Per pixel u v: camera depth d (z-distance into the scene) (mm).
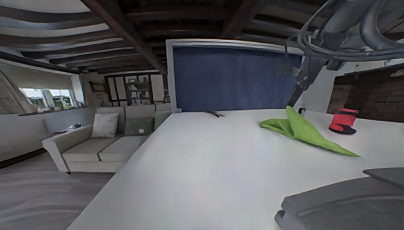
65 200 773
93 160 967
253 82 768
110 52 1794
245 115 614
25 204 728
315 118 489
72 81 2366
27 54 1361
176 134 339
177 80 729
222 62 718
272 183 133
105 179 1085
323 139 198
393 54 82
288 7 821
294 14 966
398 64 1241
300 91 294
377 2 89
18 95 1267
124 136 1387
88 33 1153
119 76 3394
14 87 1233
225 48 688
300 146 224
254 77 757
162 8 935
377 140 220
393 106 1601
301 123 264
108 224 86
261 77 766
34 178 995
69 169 990
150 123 1453
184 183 144
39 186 893
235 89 783
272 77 764
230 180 146
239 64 725
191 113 738
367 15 92
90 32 1154
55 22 834
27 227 591
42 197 782
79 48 1450
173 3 912
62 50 1415
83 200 798
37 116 1510
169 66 658
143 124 1416
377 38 89
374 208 65
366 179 82
